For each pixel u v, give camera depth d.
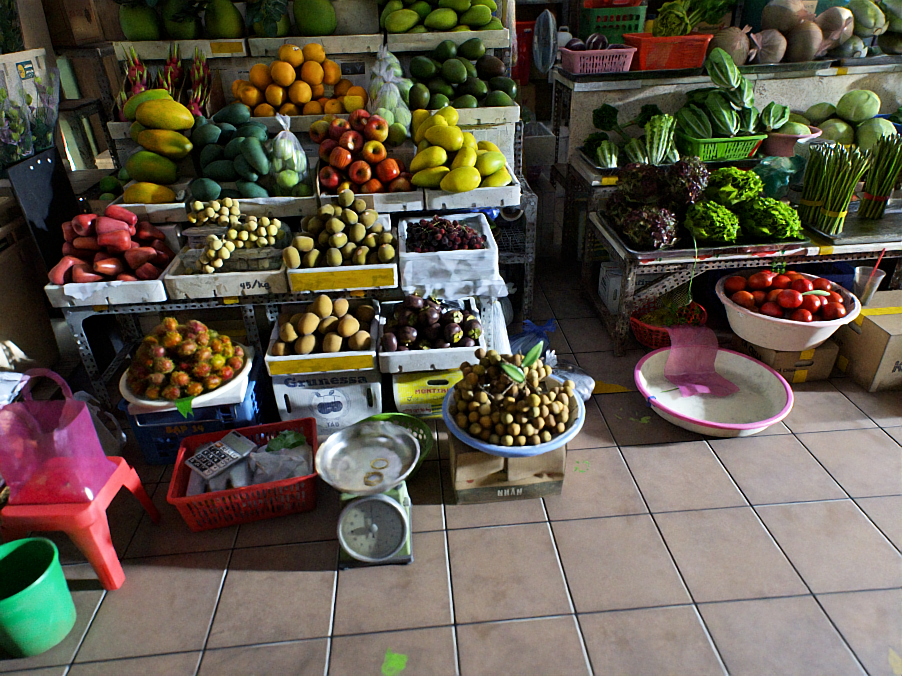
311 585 1.619
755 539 1.710
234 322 2.390
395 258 2.059
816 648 1.437
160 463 2.040
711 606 1.535
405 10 2.591
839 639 1.455
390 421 2.071
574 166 2.973
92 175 2.751
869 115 2.760
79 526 1.537
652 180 2.316
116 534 1.794
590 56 2.839
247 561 1.693
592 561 1.658
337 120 2.291
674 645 1.449
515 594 1.577
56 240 2.252
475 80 2.536
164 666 1.443
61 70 4.309
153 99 2.320
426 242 2.082
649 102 2.925
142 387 1.817
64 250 2.036
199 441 1.932
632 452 2.031
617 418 2.188
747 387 2.325
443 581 1.616
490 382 1.867
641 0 3.870
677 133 2.826
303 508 1.831
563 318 2.841
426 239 2.063
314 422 1.966
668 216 2.315
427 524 1.786
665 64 2.863
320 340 2.031
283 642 1.486
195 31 2.586
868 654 1.423
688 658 1.422
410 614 1.536
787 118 2.715
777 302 2.222
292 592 1.603
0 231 2.101
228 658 1.453
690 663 1.411
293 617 1.540
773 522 1.761
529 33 4.195
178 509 1.723
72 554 1.737
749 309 2.274
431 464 2.007
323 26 2.590
